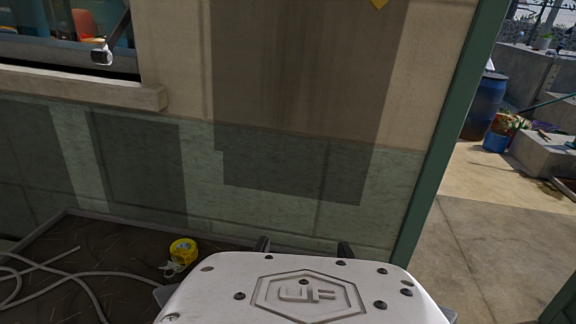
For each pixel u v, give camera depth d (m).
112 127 0.507
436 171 0.458
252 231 0.574
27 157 0.565
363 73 0.411
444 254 1.979
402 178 0.478
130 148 0.522
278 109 0.452
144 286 0.480
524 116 5.079
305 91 0.434
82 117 0.506
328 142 0.466
